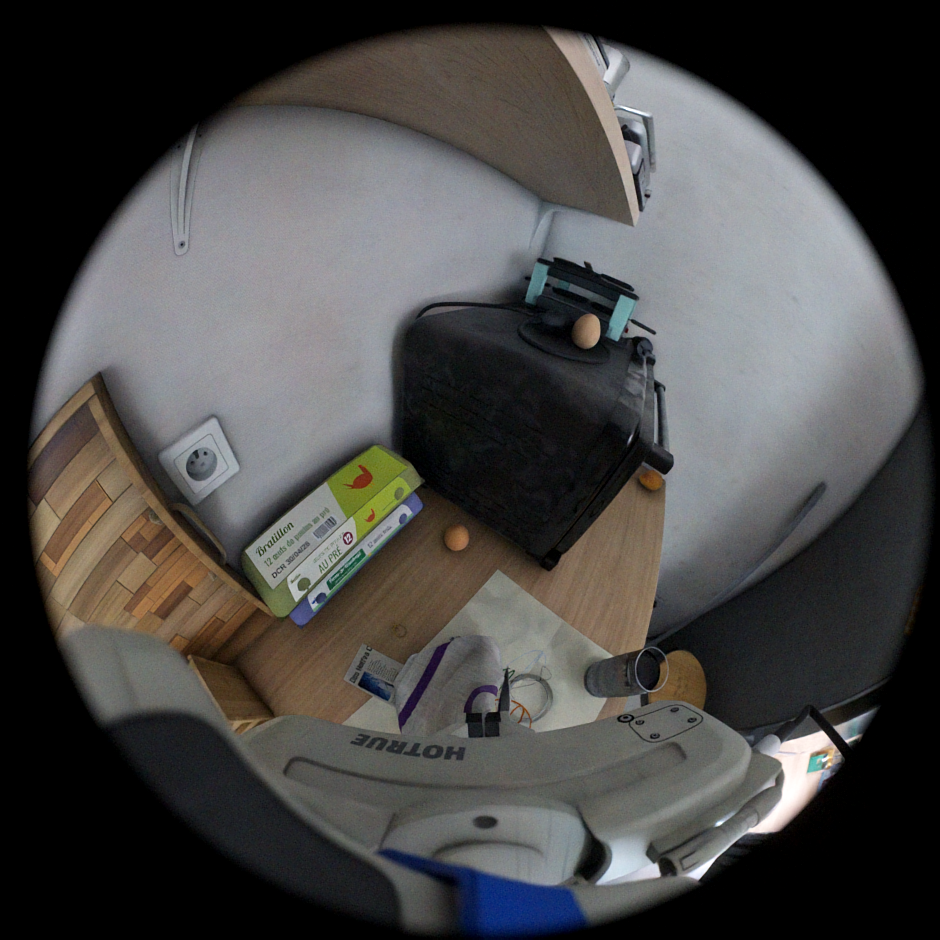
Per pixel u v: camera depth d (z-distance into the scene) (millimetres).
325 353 281
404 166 170
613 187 205
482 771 61
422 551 459
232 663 234
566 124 90
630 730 72
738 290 348
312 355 265
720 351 466
